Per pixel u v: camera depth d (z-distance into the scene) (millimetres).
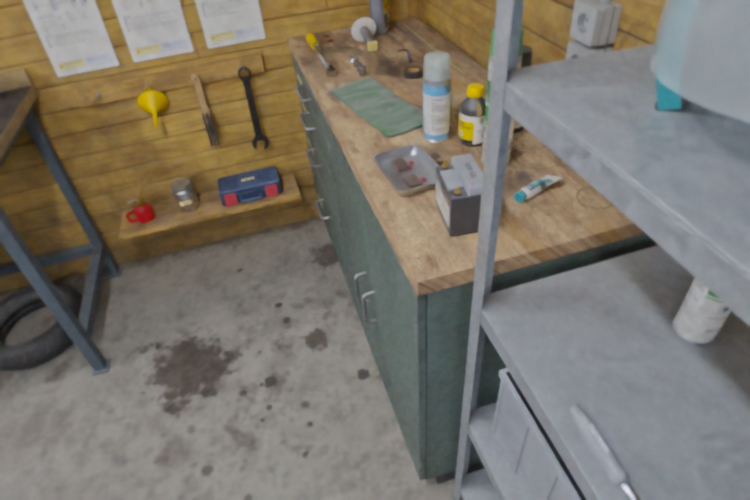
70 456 1579
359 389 1707
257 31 1834
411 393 1161
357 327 1916
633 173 419
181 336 1939
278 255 2266
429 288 862
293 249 2291
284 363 1810
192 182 2148
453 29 1709
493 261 817
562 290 860
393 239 941
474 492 1303
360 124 1290
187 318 2010
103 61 1740
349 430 1593
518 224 941
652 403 686
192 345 1902
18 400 1755
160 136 1981
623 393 702
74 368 1852
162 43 1763
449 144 1182
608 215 943
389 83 1476
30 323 2045
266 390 1728
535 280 945
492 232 773
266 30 1850
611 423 669
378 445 1548
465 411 1079
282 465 1519
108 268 2205
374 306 1392
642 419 669
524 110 554
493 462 1021
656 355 745
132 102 1867
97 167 1982
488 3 1435
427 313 911
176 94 1898
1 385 1810
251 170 2197
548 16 1179
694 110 497
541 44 1237
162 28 1733
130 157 1998
